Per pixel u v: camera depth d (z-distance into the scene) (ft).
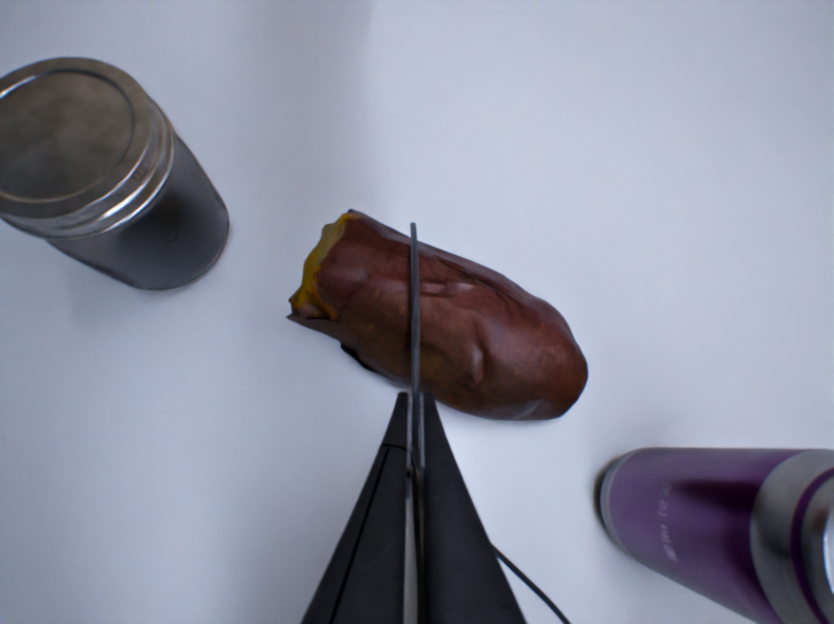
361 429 0.792
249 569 0.726
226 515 0.747
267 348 0.827
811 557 0.370
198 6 1.042
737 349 0.856
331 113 0.973
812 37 1.077
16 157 0.580
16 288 0.843
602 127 0.986
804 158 0.981
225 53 1.008
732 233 0.924
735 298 0.884
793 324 0.873
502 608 0.359
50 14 1.022
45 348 0.813
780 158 0.979
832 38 1.078
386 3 1.063
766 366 0.848
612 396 0.823
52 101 0.605
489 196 0.929
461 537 0.410
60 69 0.617
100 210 0.577
